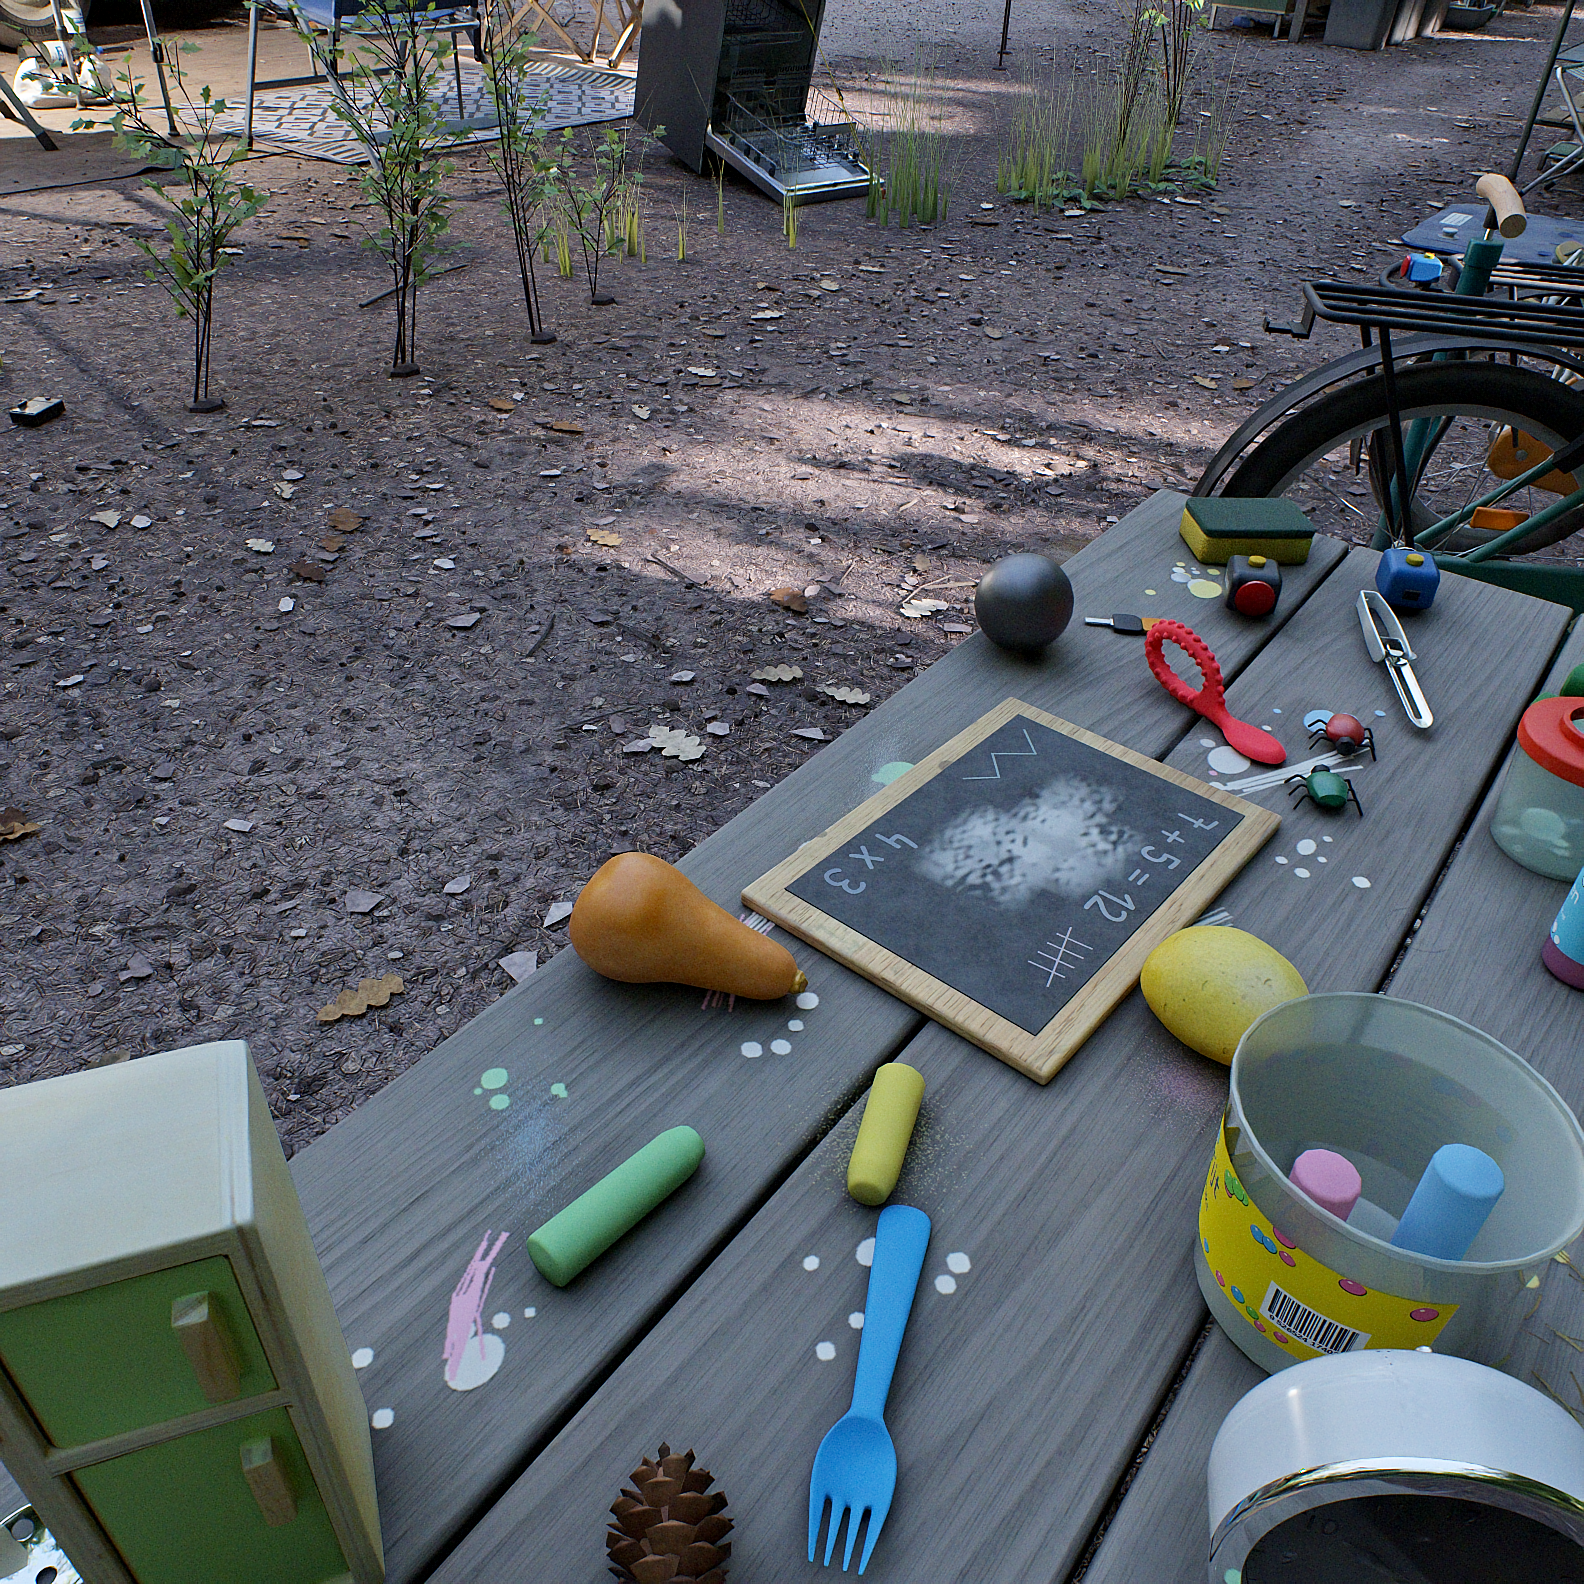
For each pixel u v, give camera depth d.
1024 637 0.938
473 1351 0.520
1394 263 3.658
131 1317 0.330
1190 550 1.124
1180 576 1.082
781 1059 0.648
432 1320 0.530
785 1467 0.489
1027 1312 0.544
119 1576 0.392
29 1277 0.309
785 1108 0.624
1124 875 0.755
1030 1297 0.549
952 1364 0.524
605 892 0.647
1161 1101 0.637
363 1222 0.565
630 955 0.645
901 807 0.798
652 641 1.881
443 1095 0.622
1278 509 1.120
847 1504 0.475
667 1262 0.556
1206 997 0.628
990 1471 0.491
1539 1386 0.527
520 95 2.700
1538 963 0.727
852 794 0.825
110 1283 0.321
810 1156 0.603
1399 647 0.986
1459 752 0.892
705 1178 0.590
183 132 4.440
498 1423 0.498
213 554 2.033
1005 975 0.686
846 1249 0.564
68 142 4.241
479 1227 0.565
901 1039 0.667
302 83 4.225
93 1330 0.328
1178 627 0.906
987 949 0.701
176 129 4.383
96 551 2.028
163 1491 0.378
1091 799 0.812
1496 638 1.022
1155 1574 0.465
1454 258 1.937
